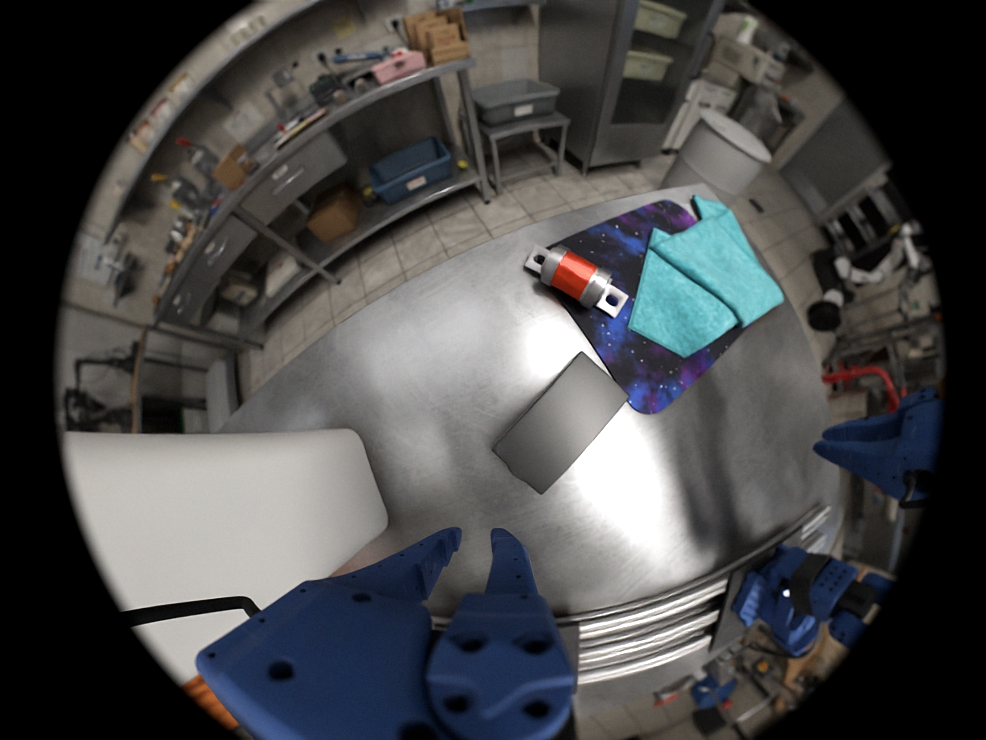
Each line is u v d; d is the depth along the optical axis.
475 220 1.286
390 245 1.326
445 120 0.967
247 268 1.152
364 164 1.071
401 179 0.945
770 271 0.188
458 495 0.190
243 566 0.052
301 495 0.112
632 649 0.123
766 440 0.161
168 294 0.450
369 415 0.210
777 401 0.165
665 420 0.182
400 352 0.216
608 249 0.210
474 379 0.205
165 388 0.794
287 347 1.302
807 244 1.011
